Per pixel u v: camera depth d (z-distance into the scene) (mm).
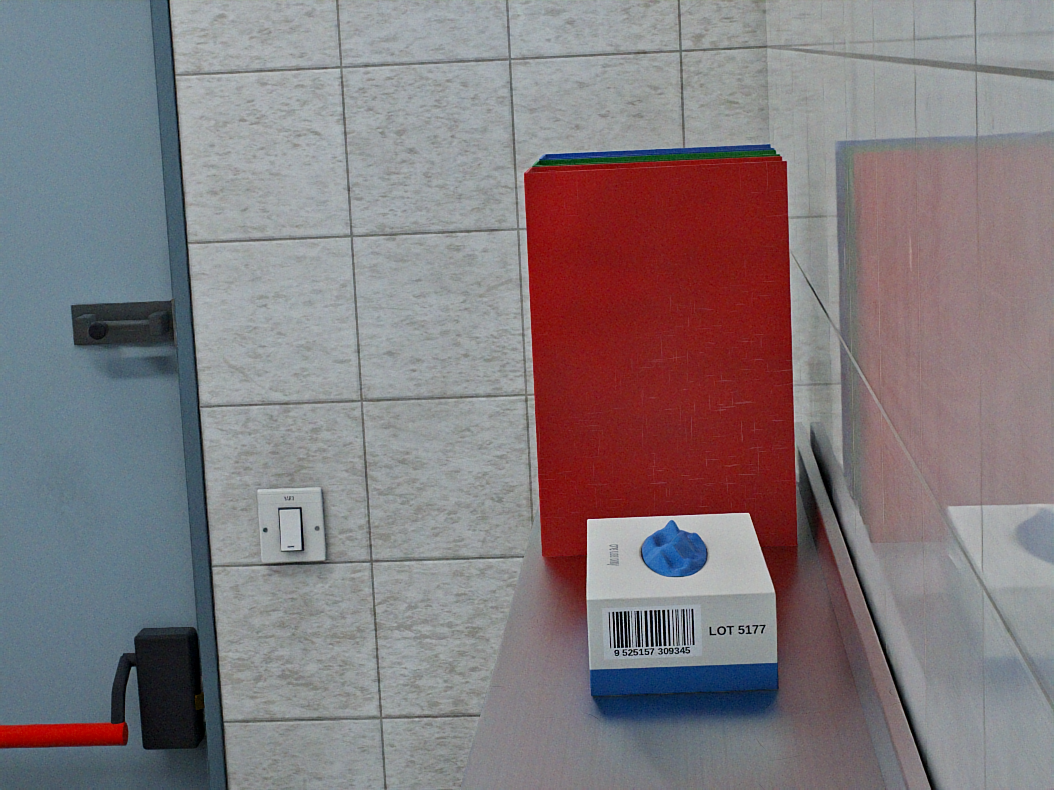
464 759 2638
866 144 1255
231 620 2628
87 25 2575
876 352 1240
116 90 2586
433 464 2578
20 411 2661
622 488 1654
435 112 2508
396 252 2538
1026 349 705
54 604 2700
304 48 2506
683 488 1654
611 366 1638
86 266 2625
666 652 1296
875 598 1306
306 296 2555
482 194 2520
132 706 2715
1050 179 649
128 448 2659
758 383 1640
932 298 959
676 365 1638
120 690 2629
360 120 2515
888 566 1214
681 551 1374
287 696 2640
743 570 1343
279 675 2636
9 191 2615
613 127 2497
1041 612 694
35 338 2644
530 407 2559
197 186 2541
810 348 1858
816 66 1654
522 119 2502
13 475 2675
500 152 2510
